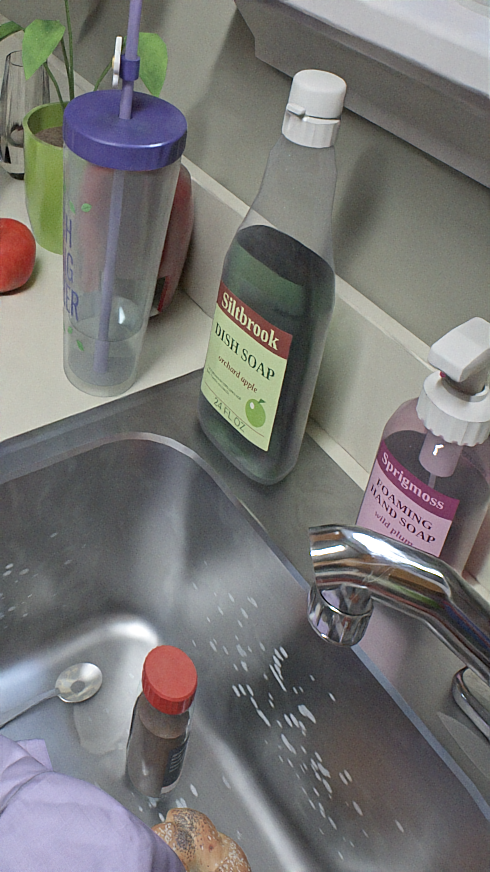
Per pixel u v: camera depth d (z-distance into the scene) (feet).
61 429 2.174
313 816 1.921
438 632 1.171
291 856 1.965
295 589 1.860
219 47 2.434
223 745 2.162
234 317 1.963
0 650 2.300
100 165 1.930
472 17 1.491
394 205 1.968
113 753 2.164
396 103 1.812
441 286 1.890
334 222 2.150
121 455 2.201
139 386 2.338
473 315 1.828
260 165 2.366
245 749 2.114
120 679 2.318
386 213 1.993
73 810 1.595
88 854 1.530
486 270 1.780
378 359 2.008
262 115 2.321
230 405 2.044
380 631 1.744
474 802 1.500
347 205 2.099
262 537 1.941
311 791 1.915
